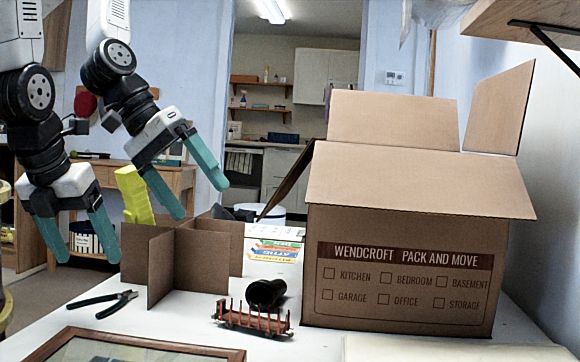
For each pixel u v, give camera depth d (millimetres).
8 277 3232
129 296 855
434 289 777
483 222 759
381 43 3526
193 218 1041
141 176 889
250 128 7110
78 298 827
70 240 3549
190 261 927
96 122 3775
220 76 3641
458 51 1823
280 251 1311
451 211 643
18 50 586
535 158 984
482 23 630
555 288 823
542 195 931
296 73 6676
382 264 780
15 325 2464
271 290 847
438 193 673
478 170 716
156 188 887
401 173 708
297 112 7030
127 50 840
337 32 6491
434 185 687
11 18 575
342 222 780
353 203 655
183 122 838
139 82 836
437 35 2321
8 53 584
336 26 6133
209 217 1166
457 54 1840
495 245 760
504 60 1231
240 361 611
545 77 941
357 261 783
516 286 1030
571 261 770
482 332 775
